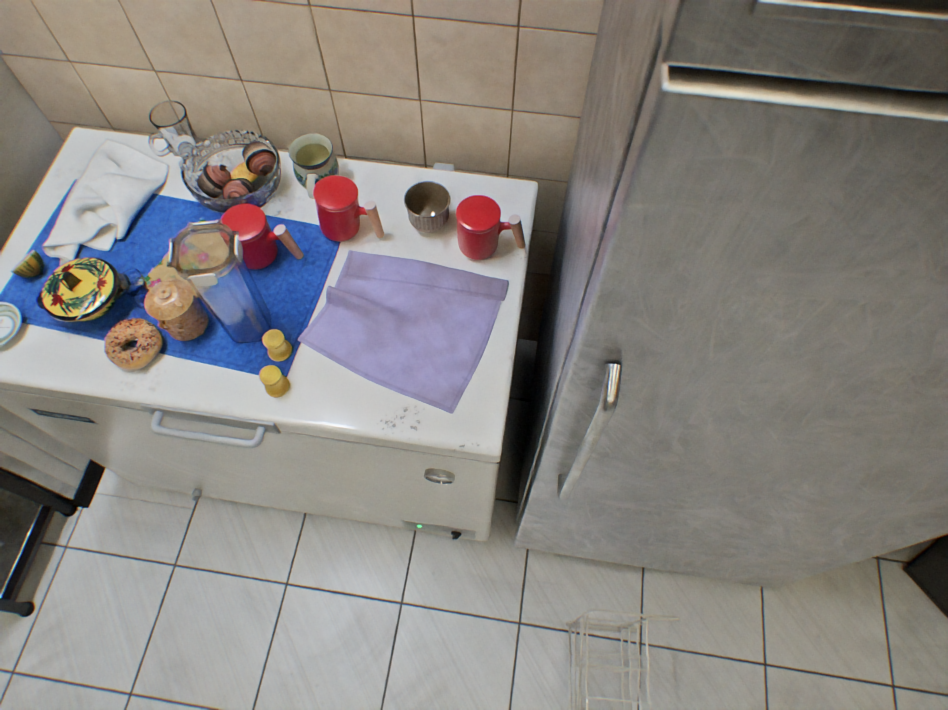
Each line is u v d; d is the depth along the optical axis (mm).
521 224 1282
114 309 1303
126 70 1455
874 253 527
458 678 1800
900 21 364
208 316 1295
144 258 1358
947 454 843
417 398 1215
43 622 1869
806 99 414
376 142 1532
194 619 1871
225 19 1294
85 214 1394
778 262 555
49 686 1795
